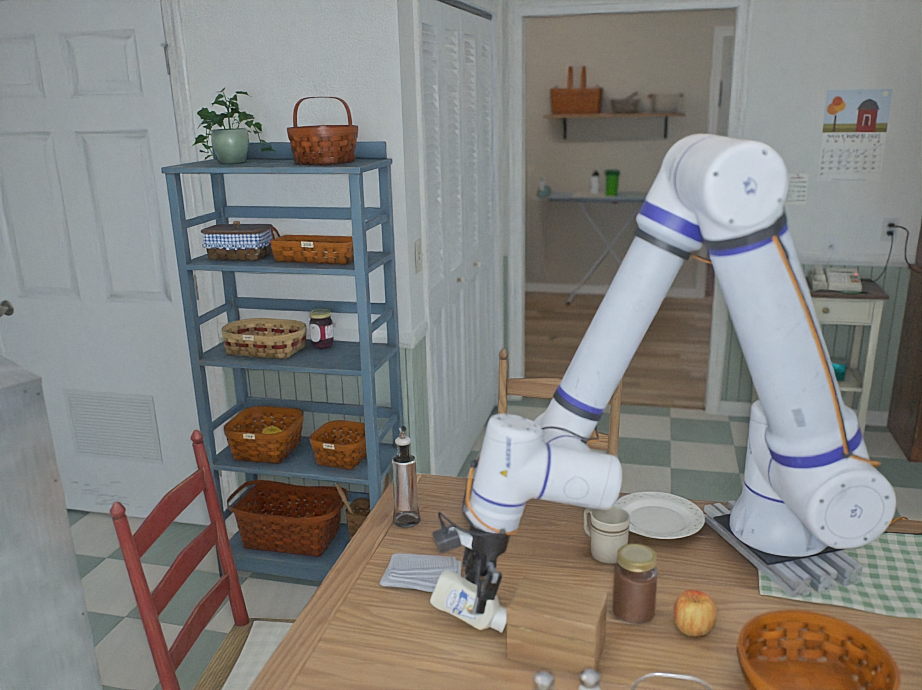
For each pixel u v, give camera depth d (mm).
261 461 2807
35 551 1441
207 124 2471
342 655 1420
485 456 1385
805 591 1543
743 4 3671
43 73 2829
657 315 6167
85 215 2968
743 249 1253
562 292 6908
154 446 3221
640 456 3835
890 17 3555
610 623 1487
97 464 3328
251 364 2628
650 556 1469
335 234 2748
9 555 1408
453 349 3455
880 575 1608
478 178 3748
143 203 2895
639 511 1866
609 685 1333
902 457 3759
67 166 2922
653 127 6325
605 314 1461
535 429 1381
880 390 4066
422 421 2992
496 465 1368
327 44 2552
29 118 2899
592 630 1319
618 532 1645
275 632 1898
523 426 1382
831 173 3807
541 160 6616
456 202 3380
